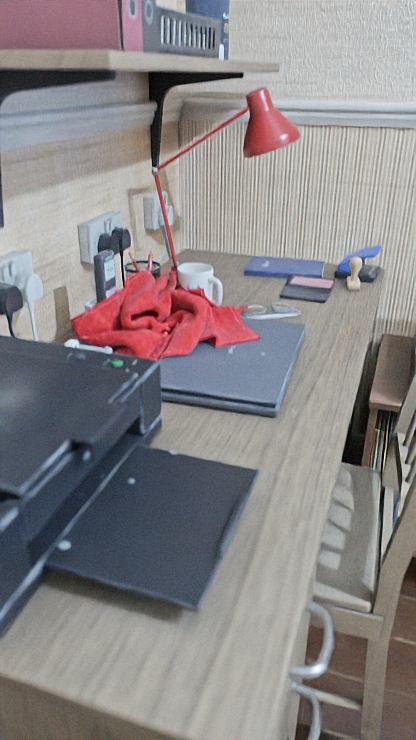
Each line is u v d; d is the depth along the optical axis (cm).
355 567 103.1
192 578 57.8
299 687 79.0
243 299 138.2
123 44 74.9
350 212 160.0
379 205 156.7
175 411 92.1
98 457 67.8
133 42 75.3
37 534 63.1
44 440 61.1
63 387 71.4
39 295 103.2
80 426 63.6
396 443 119.9
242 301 137.0
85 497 68.7
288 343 108.3
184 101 159.5
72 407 67.2
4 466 57.0
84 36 74.5
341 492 121.6
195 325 106.7
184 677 51.5
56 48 76.4
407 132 147.0
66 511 66.4
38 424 63.9
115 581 57.4
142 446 78.2
